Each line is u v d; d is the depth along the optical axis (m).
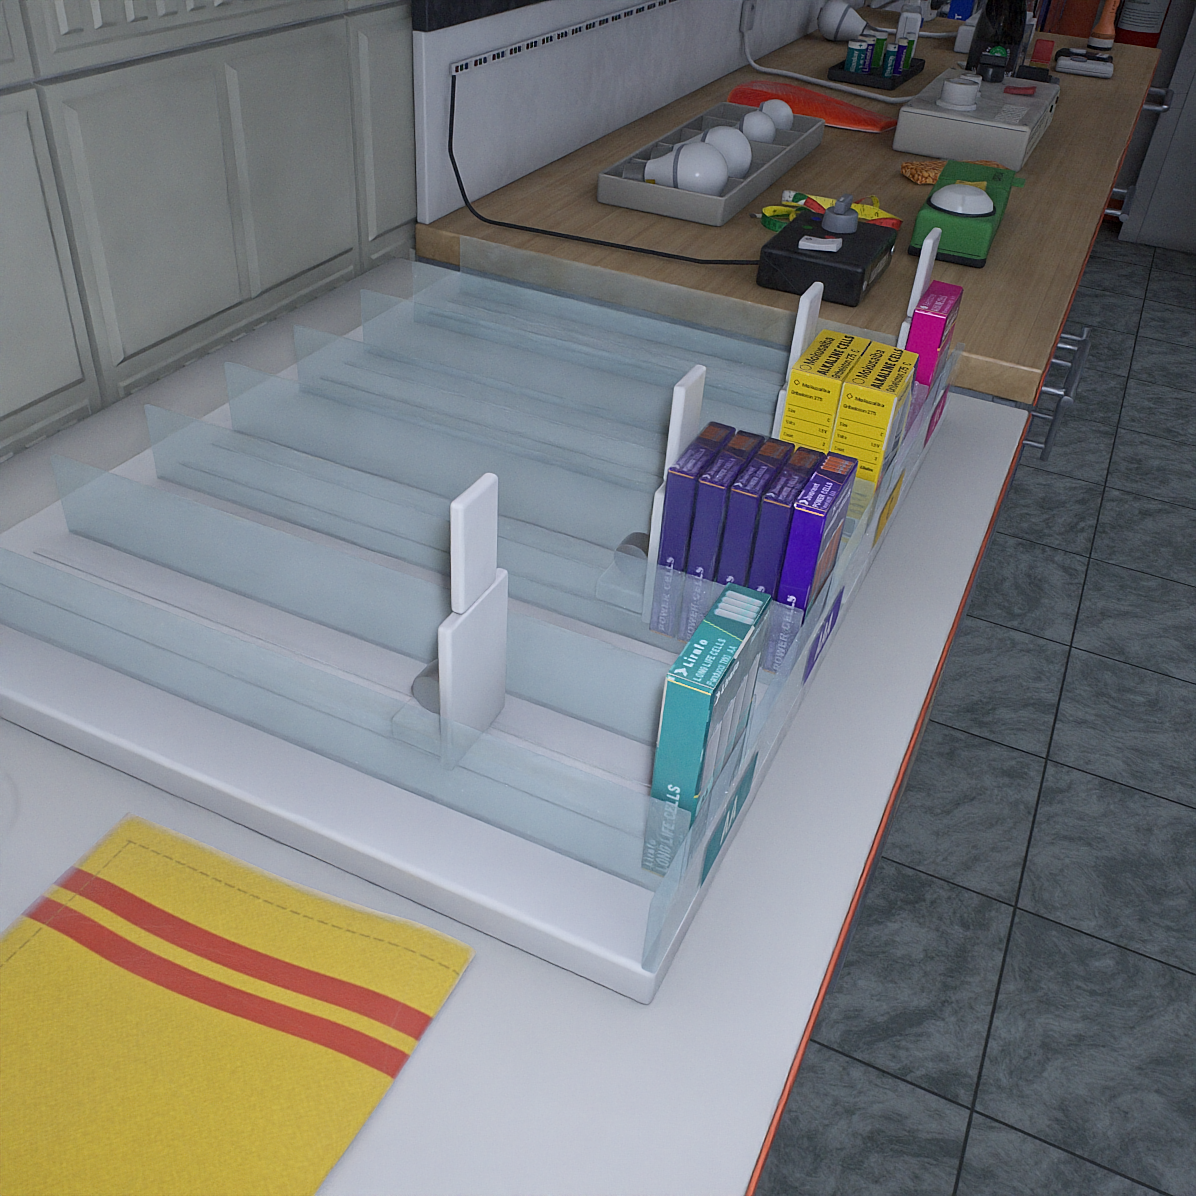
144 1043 0.394
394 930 0.434
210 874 0.450
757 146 1.255
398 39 0.939
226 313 0.856
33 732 0.517
